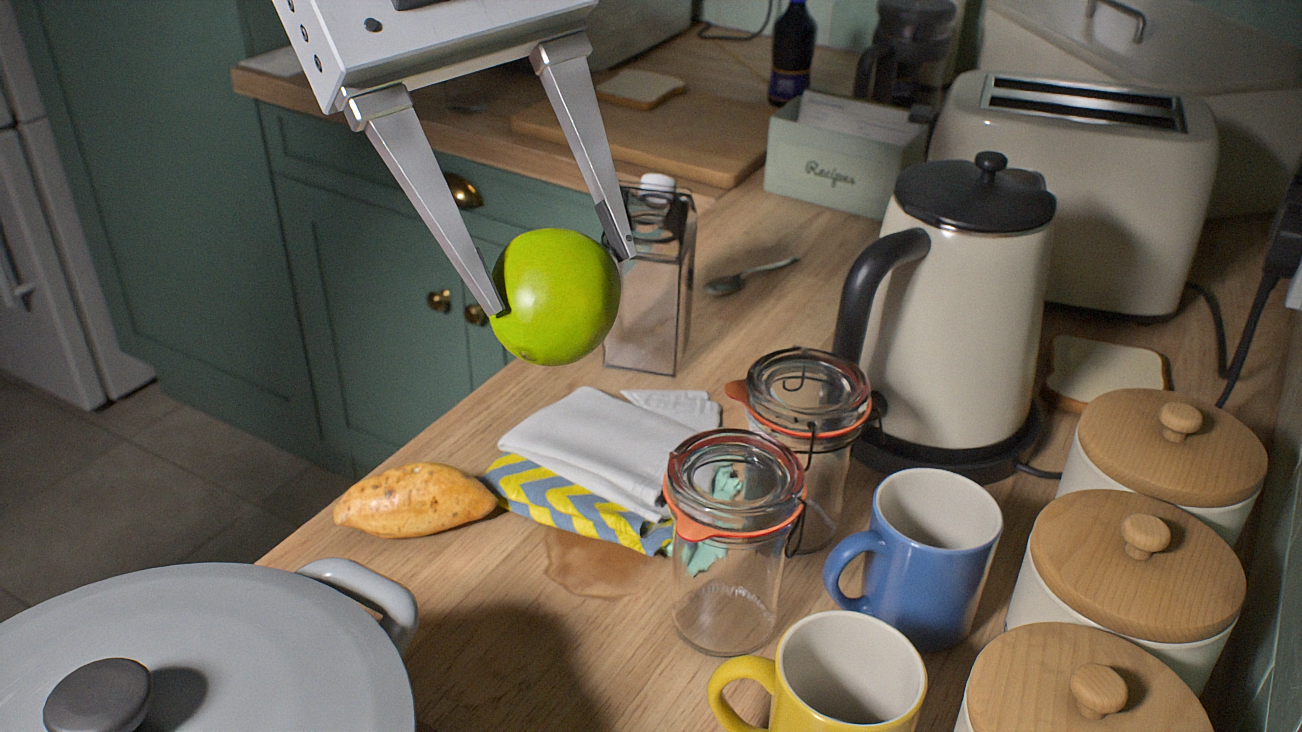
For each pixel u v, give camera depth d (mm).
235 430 2355
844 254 1170
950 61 1567
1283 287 1128
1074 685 492
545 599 742
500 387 950
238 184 1835
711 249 1174
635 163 1354
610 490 797
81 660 483
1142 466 650
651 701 673
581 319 512
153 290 2150
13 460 2257
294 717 464
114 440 2318
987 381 811
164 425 2365
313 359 1959
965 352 798
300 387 2027
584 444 844
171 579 541
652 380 964
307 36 488
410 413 1897
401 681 499
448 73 516
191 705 461
